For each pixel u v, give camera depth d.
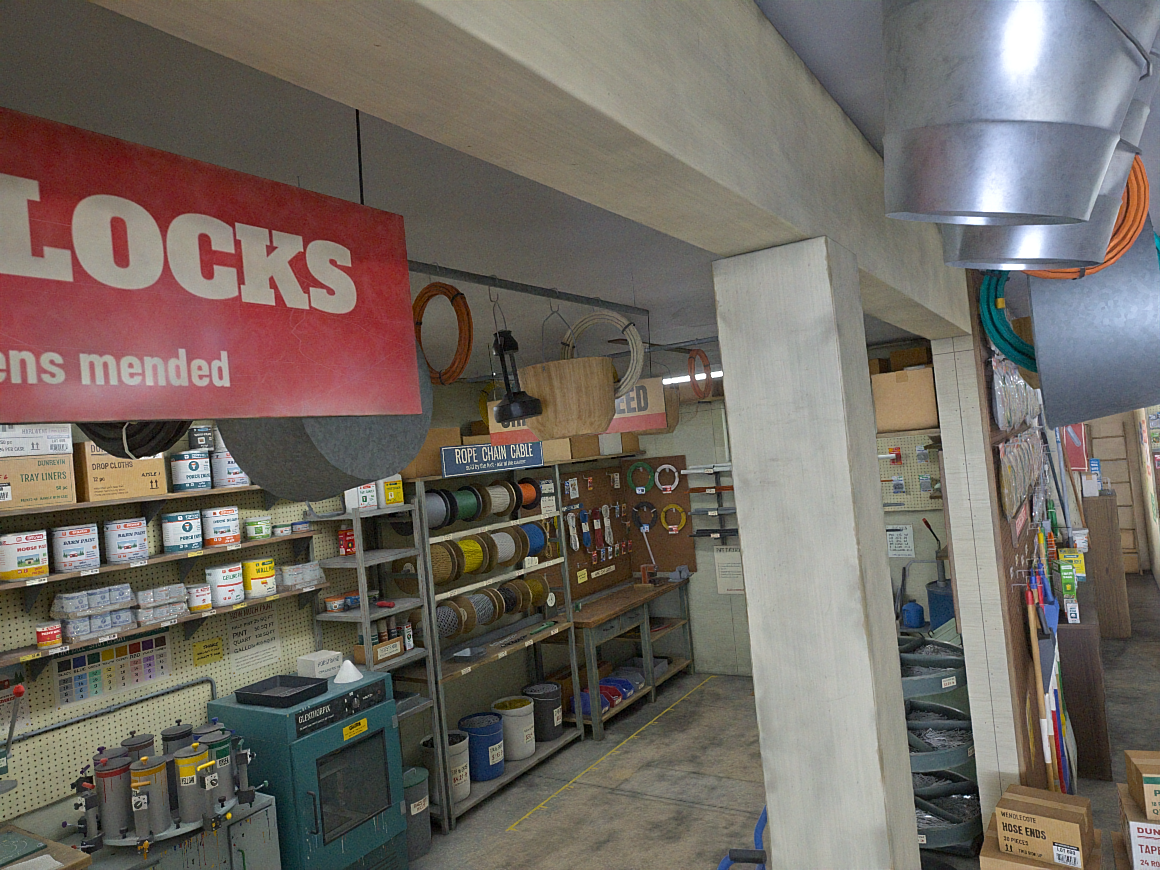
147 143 1.388
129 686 3.671
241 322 0.746
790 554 1.293
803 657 1.288
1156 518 8.162
